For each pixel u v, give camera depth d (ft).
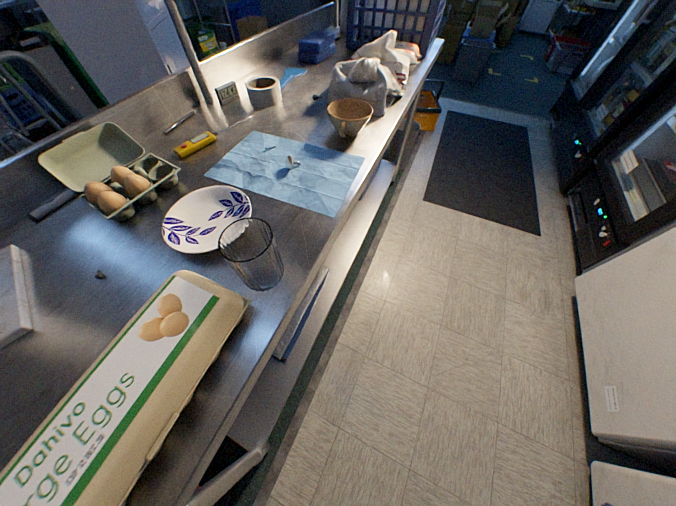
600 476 2.474
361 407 3.161
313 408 3.163
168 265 1.187
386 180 4.860
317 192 1.475
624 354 2.653
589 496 2.555
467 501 2.593
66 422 0.629
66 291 1.109
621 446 2.520
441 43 3.229
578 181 4.966
